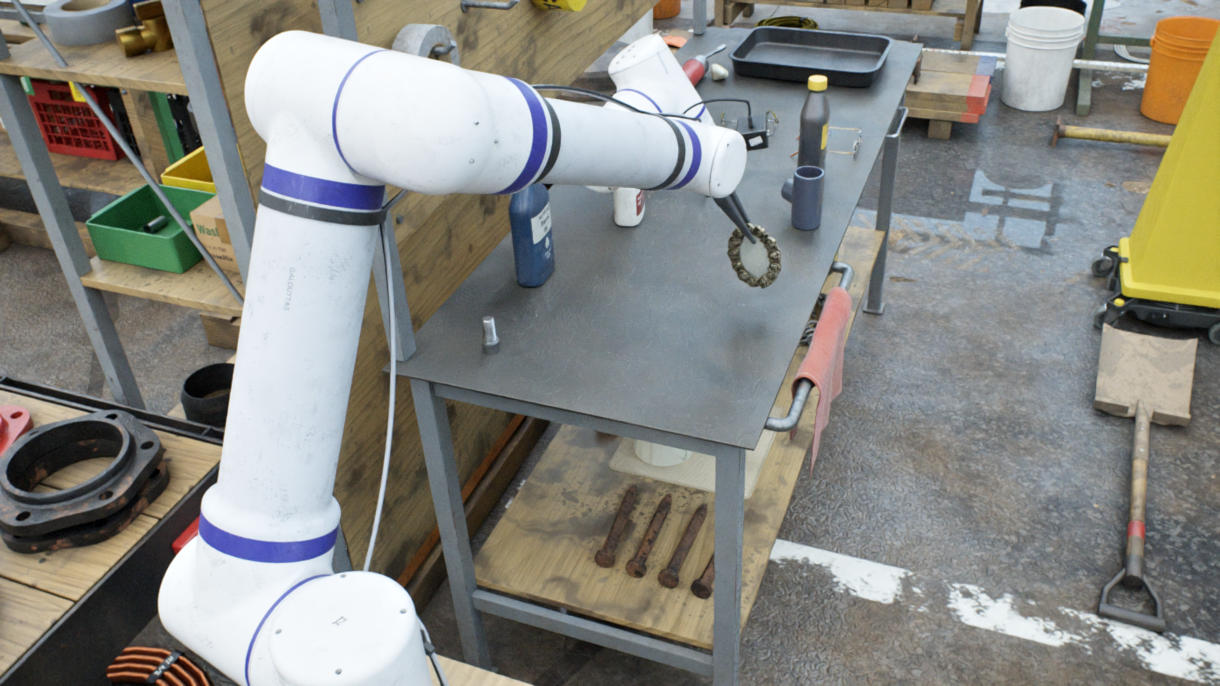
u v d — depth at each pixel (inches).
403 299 69.26
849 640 91.66
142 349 134.74
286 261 44.07
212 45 60.19
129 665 92.44
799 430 97.00
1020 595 94.74
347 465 81.00
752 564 83.88
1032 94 178.93
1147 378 116.74
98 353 78.94
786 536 102.16
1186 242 120.43
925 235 148.03
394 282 67.85
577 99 194.69
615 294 76.58
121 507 65.09
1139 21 214.03
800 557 99.80
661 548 85.81
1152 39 171.41
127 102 129.90
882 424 115.10
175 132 137.88
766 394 66.08
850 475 108.73
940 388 119.72
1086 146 168.48
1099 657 88.88
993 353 124.62
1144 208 127.78
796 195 81.57
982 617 92.91
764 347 70.22
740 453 64.33
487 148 41.31
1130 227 146.90
